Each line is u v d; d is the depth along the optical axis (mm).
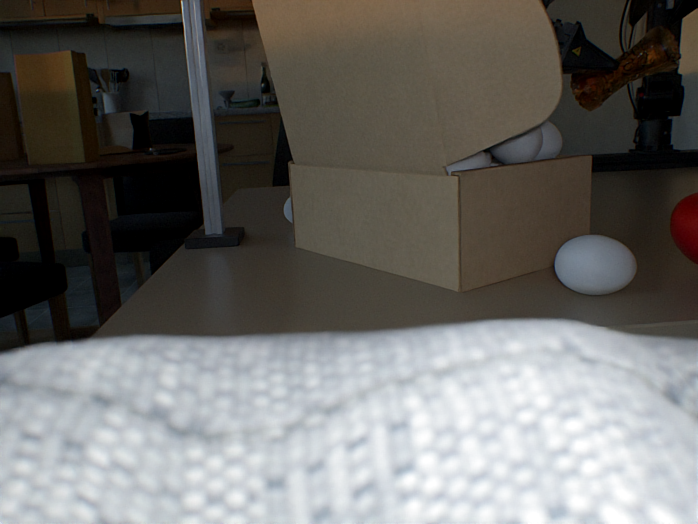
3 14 3727
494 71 435
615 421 82
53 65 1610
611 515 69
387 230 547
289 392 96
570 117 2696
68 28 4087
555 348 91
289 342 118
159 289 541
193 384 97
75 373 91
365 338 110
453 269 489
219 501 81
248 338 120
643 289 471
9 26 3920
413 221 517
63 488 75
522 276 524
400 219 530
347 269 576
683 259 551
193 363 101
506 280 514
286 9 557
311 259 623
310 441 88
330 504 80
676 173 1152
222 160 3776
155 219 2582
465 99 449
